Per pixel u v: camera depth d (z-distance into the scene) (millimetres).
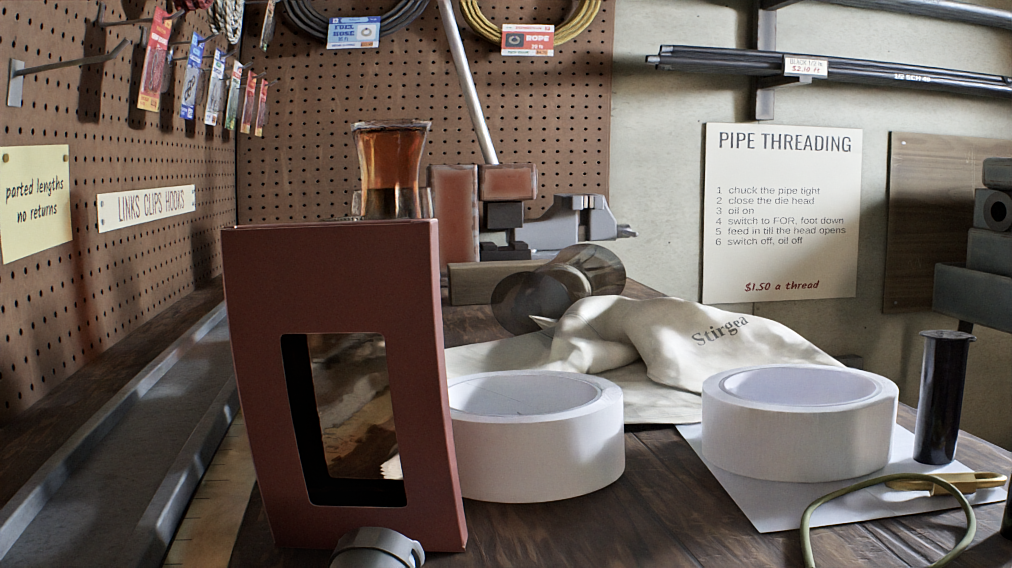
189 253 964
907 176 1801
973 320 1663
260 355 280
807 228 1742
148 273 775
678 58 1372
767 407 401
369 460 313
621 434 409
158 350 634
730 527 353
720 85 1601
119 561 239
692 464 432
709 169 1630
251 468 382
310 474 310
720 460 421
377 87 1334
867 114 1738
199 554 280
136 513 303
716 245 1675
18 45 395
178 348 595
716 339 636
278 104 1270
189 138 942
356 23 1244
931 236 1862
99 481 331
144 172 752
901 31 1720
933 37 1754
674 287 1670
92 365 567
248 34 1211
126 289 695
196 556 278
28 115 436
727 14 1568
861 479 411
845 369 479
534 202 1499
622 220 1596
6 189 412
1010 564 314
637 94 1544
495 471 364
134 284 723
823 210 1746
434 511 308
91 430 378
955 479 383
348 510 301
